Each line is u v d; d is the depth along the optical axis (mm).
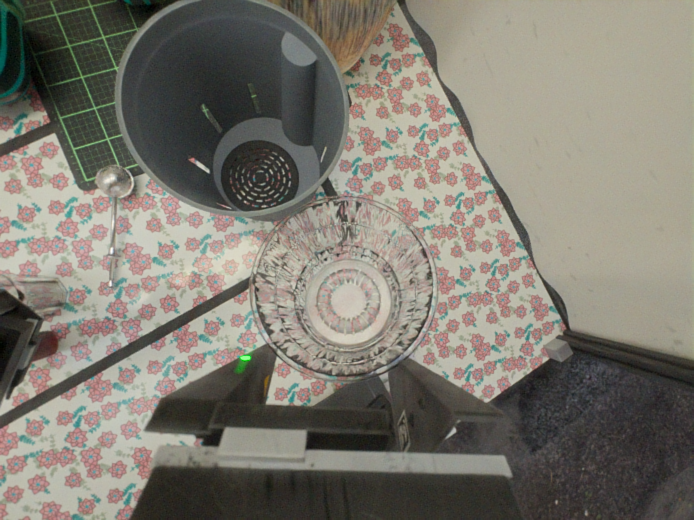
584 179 376
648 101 278
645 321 403
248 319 445
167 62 286
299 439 76
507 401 1313
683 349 367
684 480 1455
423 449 112
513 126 421
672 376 355
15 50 346
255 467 73
